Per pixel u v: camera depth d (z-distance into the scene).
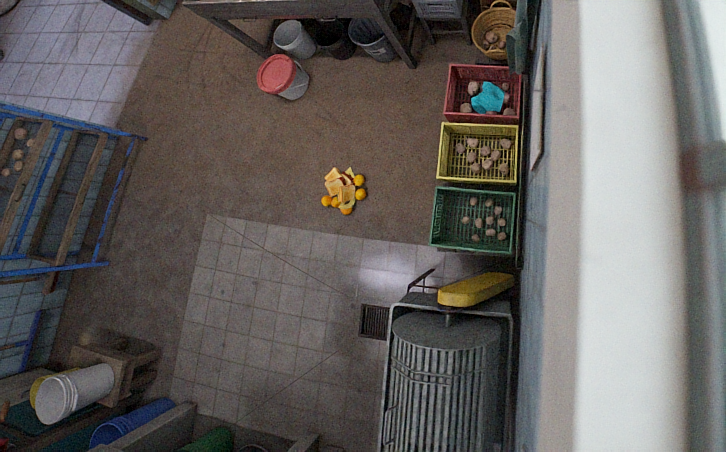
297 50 2.339
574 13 0.412
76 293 1.878
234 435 1.627
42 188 1.764
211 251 2.005
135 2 2.398
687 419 0.233
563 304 0.358
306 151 2.244
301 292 1.931
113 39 2.631
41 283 1.725
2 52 2.624
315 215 2.097
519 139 1.789
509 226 1.633
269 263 1.988
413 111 2.333
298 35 2.480
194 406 1.654
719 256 0.248
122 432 1.336
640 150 0.315
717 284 0.240
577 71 0.376
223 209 2.104
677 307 0.267
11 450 1.040
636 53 0.349
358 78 2.426
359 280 1.962
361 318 1.886
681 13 0.324
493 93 1.802
